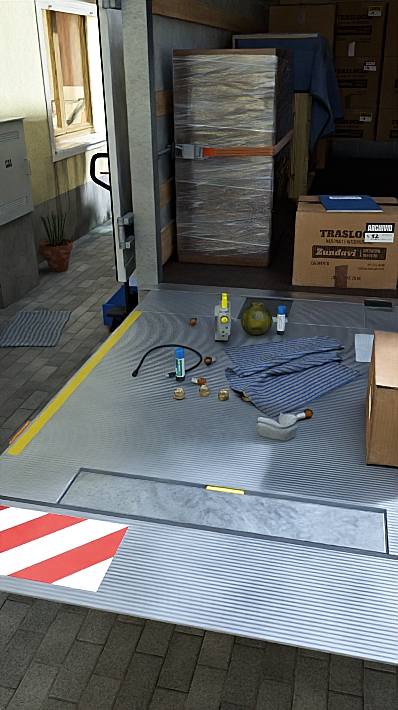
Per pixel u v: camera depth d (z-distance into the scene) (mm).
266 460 1394
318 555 1126
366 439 1431
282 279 2542
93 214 6791
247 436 1484
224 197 2599
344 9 5261
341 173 4886
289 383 1720
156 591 1053
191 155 2520
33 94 5314
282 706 1770
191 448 1440
